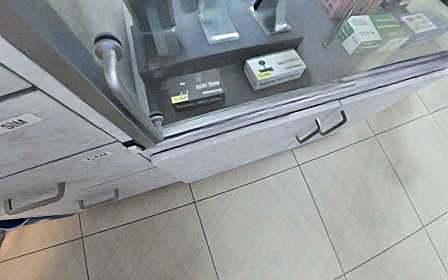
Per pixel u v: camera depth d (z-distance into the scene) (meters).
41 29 0.093
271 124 0.383
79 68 0.126
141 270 0.744
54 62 0.110
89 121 0.188
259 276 0.759
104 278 0.724
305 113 0.396
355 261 0.791
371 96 0.425
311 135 0.491
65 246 0.753
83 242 0.766
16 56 0.096
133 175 0.450
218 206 0.850
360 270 0.777
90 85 0.141
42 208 0.456
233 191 0.875
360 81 0.394
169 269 0.752
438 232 0.844
